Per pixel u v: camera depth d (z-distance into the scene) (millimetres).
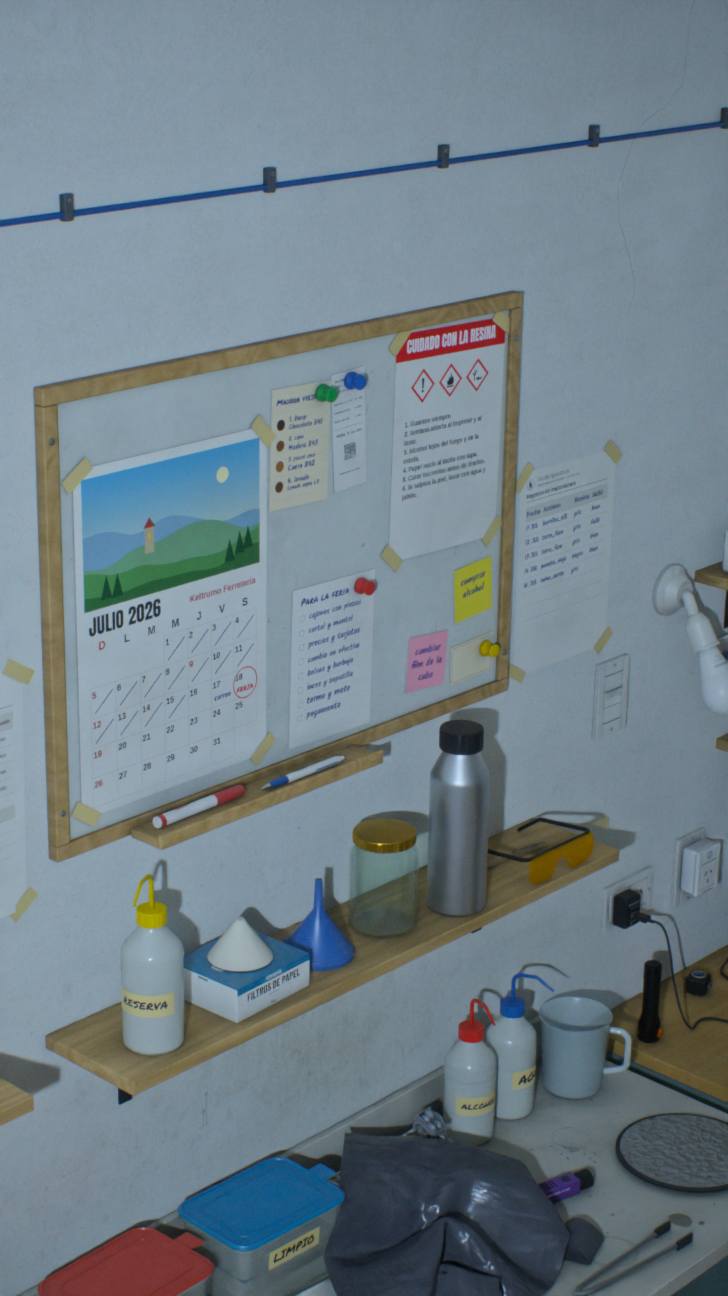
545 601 3257
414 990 3258
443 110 2859
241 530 2761
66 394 2507
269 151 2662
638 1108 3358
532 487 3171
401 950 2951
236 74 2597
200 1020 2773
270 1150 3110
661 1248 3028
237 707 2831
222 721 2818
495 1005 3412
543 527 3212
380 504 2934
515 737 3286
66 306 2500
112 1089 2855
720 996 3682
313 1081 3142
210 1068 2980
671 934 3724
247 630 2811
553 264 3089
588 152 3085
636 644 3451
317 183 2731
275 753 2905
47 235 2458
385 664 3019
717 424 3465
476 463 3052
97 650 2638
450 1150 3077
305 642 2893
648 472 3365
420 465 2971
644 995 3521
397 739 3094
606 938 3587
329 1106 3181
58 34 2404
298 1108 3132
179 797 2797
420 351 2918
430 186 2876
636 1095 3392
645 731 3525
